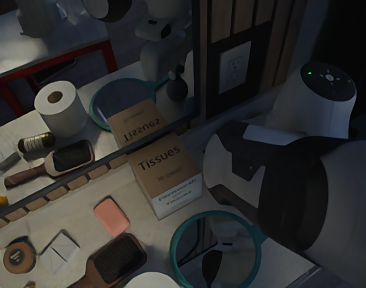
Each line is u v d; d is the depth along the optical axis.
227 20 0.517
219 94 0.684
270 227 0.187
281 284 0.596
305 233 0.163
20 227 0.628
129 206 0.703
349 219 0.144
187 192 0.642
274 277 0.605
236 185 0.263
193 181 0.615
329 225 0.154
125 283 0.611
